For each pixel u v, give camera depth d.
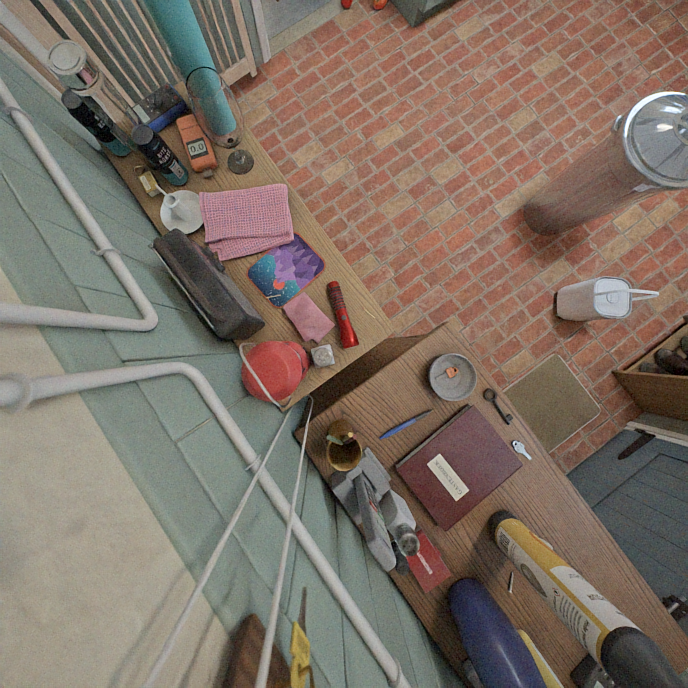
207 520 0.187
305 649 0.158
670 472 0.990
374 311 0.480
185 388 0.267
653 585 0.779
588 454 1.234
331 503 0.427
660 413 1.174
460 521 0.432
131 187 0.499
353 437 0.307
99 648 0.108
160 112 0.486
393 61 1.396
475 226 1.323
